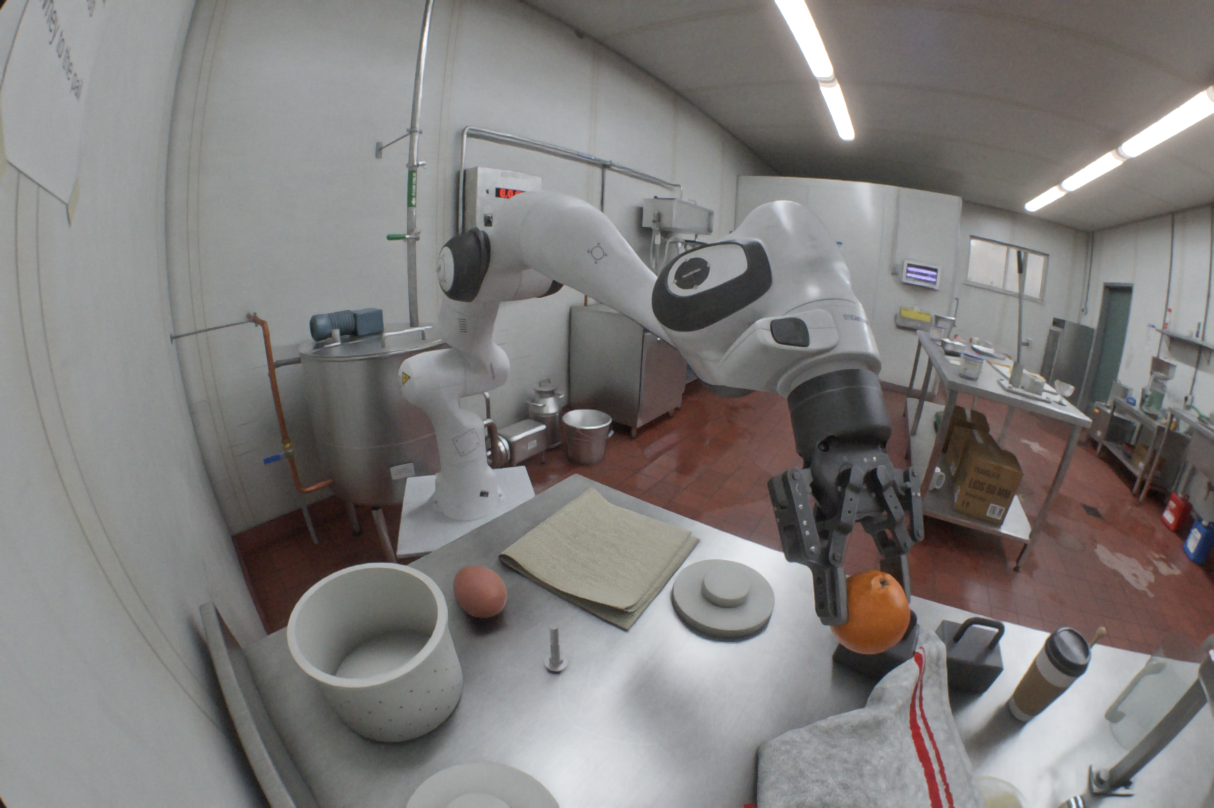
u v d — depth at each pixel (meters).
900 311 4.115
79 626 0.070
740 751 0.293
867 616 0.214
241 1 0.740
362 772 0.237
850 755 0.248
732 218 4.949
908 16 1.351
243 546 1.408
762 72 2.642
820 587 0.235
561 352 2.991
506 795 0.239
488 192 1.952
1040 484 2.215
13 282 0.056
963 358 1.595
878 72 2.136
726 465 2.602
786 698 0.345
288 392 1.532
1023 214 4.243
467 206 1.970
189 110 0.812
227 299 1.215
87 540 0.112
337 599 0.345
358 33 1.230
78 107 0.085
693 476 2.460
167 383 0.674
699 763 0.285
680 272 0.346
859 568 1.640
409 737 0.279
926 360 4.057
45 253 0.088
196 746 0.123
